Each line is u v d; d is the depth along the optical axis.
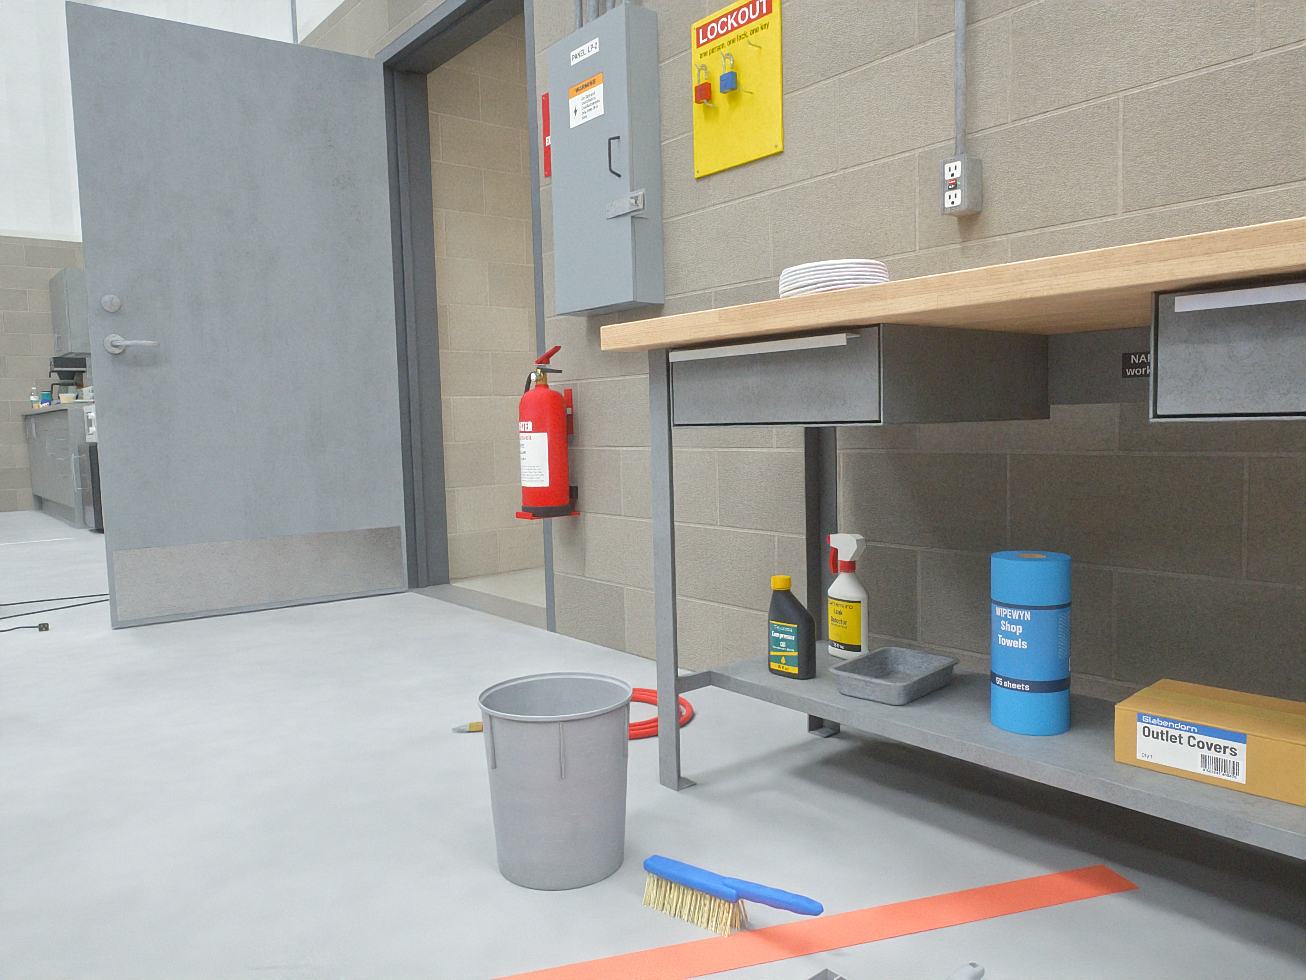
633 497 2.702
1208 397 0.999
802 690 1.676
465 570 4.235
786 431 2.229
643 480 2.661
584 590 2.926
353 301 3.702
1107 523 1.659
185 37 3.330
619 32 2.430
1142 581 1.620
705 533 2.475
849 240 2.047
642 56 2.450
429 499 3.984
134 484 3.315
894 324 1.331
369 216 3.719
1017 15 1.719
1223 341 0.984
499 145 4.248
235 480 3.498
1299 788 1.140
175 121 3.327
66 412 6.813
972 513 1.864
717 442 2.415
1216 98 1.480
